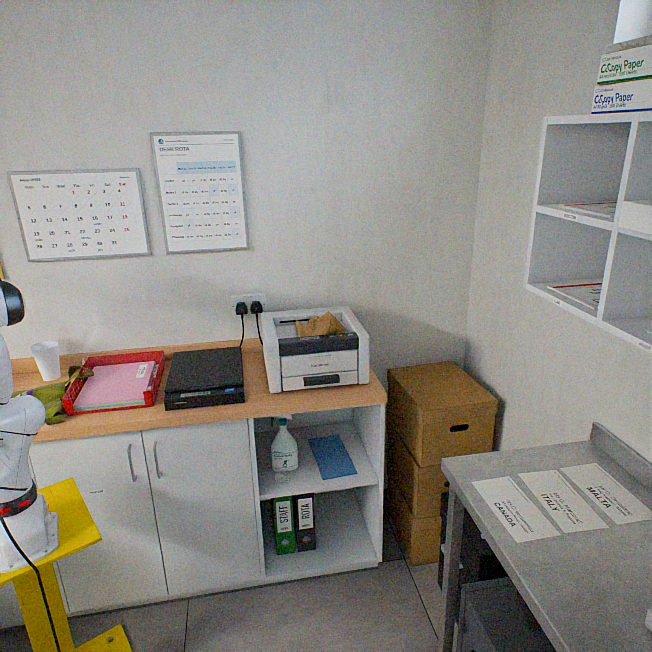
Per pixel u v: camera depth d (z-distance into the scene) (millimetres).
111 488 1809
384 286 2233
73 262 1979
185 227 1991
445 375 2239
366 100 1958
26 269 1959
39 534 1368
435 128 2038
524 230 1833
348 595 2118
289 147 1968
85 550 1879
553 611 1007
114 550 1901
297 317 2059
